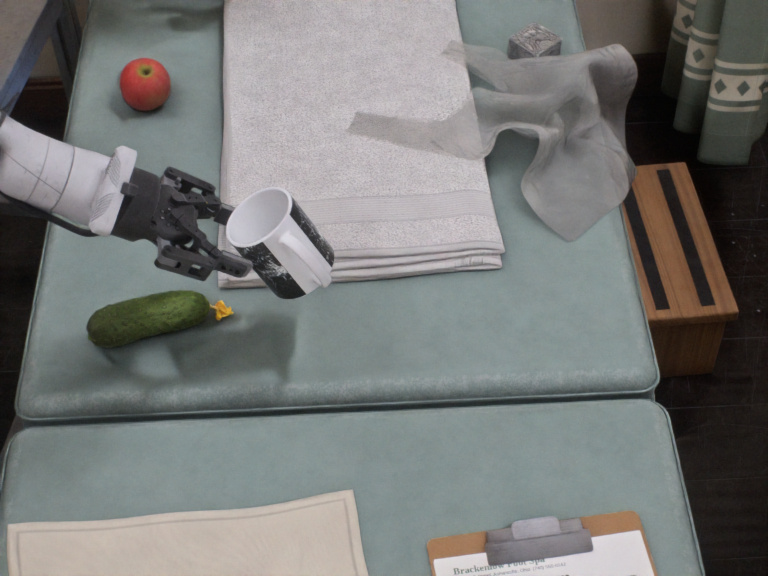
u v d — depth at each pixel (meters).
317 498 1.365
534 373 1.476
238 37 1.849
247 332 1.518
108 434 1.423
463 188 1.643
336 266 1.563
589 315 1.530
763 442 2.275
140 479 1.384
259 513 1.354
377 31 1.861
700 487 2.214
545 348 1.498
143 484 1.380
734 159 2.525
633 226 2.354
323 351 1.498
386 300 1.548
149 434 1.423
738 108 2.425
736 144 2.495
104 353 1.498
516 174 1.690
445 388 1.471
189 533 1.338
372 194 1.640
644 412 1.437
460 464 1.393
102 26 1.906
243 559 1.318
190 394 1.463
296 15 1.887
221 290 1.561
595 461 1.394
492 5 1.932
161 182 1.406
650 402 1.453
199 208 1.399
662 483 1.375
